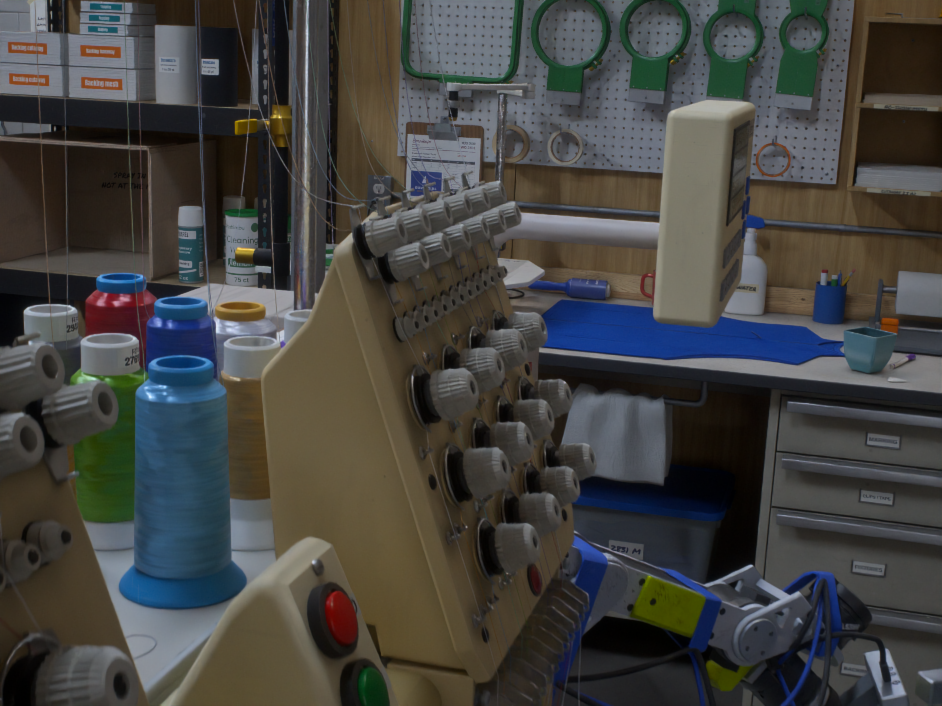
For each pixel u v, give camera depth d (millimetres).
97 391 400
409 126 3865
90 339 811
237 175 4079
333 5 3870
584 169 3785
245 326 960
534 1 3700
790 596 1246
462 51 3784
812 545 3091
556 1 3658
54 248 4140
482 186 850
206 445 721
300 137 980
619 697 3435
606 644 3733
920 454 2981
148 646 681
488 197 818
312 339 686
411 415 683
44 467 405
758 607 1235
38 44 3721
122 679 368
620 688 3483
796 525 3057
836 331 3478
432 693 700
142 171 4103
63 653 369
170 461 716
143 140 3893
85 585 410
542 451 870
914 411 2960
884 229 3579
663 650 3710
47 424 399
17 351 380
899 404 2973
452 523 699
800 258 3673
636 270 3804
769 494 3096
